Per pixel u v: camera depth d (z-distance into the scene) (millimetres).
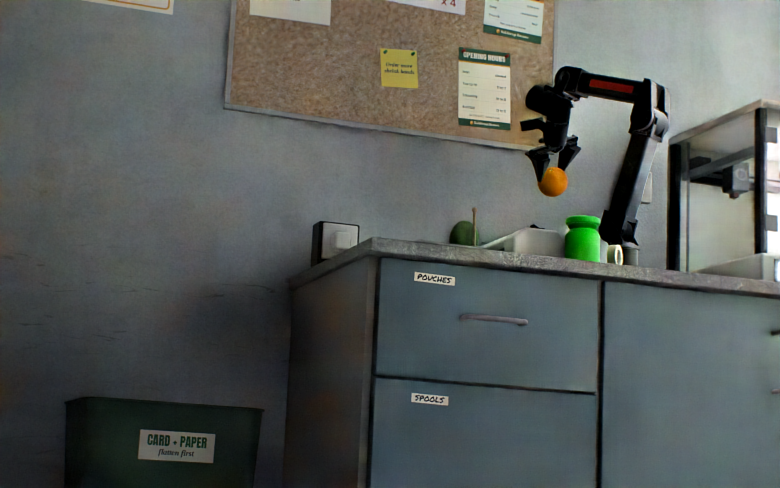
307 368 3106
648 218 3679
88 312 3142
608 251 2965
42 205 3144
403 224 3437
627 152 3115
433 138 3494
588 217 2934
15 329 3082
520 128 3576
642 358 2918
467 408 2766
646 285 2949
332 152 3402
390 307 2743
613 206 3116
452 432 2747
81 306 3139
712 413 2955
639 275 2917
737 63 3852
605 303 2908
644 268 2924
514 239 2974
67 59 3214
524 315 2840
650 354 2926
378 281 2751
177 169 3263
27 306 3098
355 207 3401
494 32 3592
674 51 3787
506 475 2773
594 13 3719
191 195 3265
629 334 2916
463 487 2738
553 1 3667
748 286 3005
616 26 3736
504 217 3535
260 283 3290
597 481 2861
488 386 2792
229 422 2863
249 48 3357
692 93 3786
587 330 2884
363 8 3476
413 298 2762
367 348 2735
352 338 2811
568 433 2833
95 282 3158
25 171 3142
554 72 3633
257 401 3244
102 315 3152
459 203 3498
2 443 3036
